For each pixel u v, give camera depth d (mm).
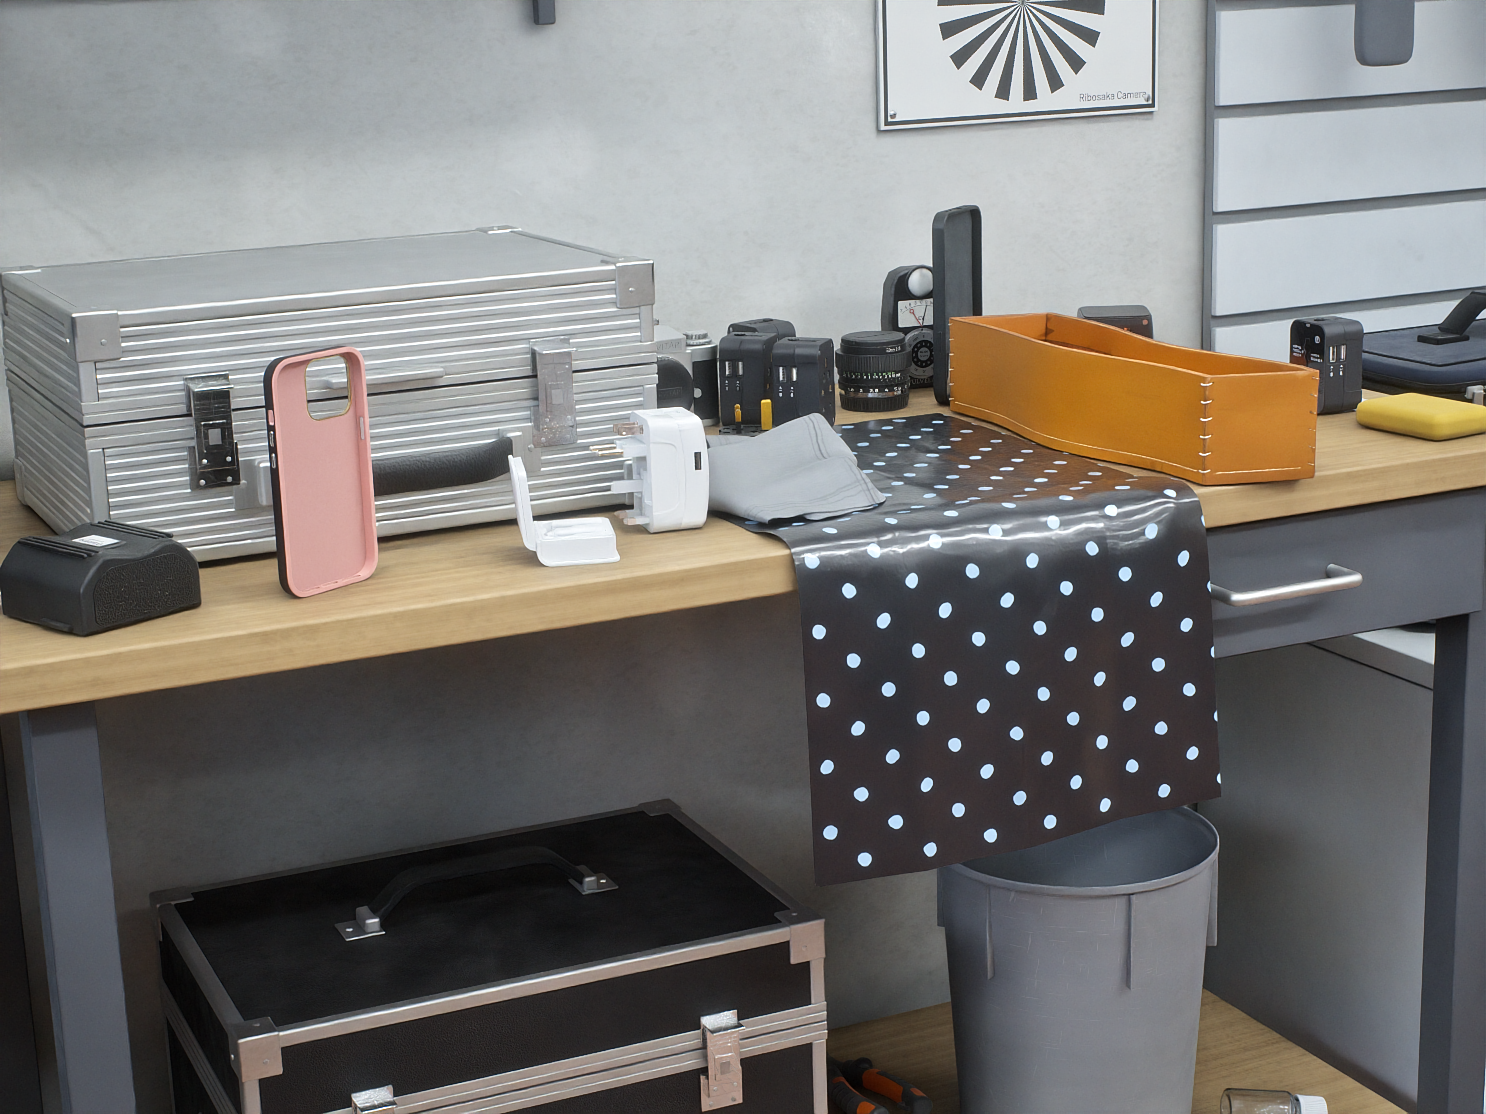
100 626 1465
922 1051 2284
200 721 2033
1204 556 1728
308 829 2094
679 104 2101
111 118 1901
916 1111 2126
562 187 2071
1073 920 1963
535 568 1590
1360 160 2392
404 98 1997
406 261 1765
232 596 1545
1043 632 1690
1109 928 1965
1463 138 2441
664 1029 1790
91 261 1917
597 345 1708
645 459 1695
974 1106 2079
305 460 1532
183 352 1580
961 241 2108
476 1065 1733
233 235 1961
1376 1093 2292
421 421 1662
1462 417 1886
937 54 2190
